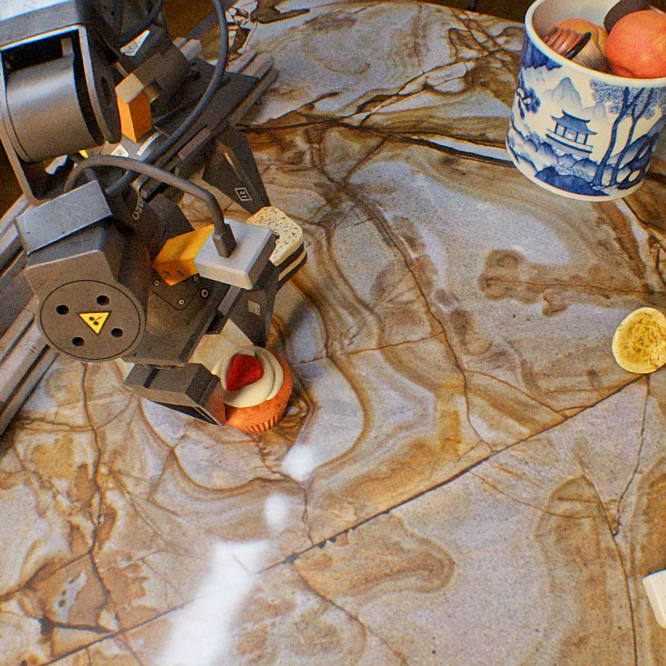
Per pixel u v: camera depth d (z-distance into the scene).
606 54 0.575
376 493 0.513
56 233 0.304
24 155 0.327
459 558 0.480
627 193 0.676
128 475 0.532
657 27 0.523
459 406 0.552
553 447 0.525
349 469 0.526
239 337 0.603
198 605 0.470
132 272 0.326
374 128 0.759
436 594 0.466
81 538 0.502
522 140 0.677
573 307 0.602
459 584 0.469
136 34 0.374
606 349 0.574
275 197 0.702
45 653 0.450
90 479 0.531
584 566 0.469
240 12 0.937
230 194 0.609
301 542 0.494
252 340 0.542
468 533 0.490
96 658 0.448
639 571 0.463
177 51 0.545
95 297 0.311
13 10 0.308
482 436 0.535
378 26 0.890
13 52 0.326
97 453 0.544
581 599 0.455
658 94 0.549
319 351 0.590
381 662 0.441
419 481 0.517
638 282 0.614
